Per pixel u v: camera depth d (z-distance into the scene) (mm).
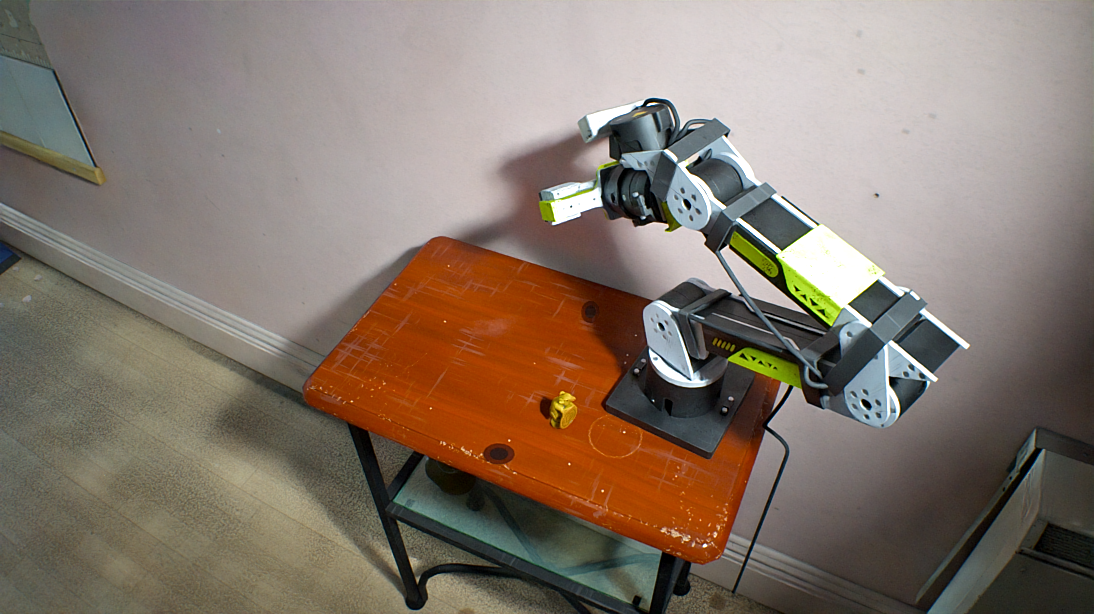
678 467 895
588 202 862
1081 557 838
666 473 889
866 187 850
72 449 1777
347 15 1052
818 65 787
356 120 1184
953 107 744
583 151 1013
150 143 1528
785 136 859
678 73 873
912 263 882
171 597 1516
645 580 1550
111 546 1596
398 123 1144
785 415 1152
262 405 1878
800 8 757
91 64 1449
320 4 1062
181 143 1470
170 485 1711
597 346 1031
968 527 1116
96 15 1336
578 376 995
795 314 776
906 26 717
